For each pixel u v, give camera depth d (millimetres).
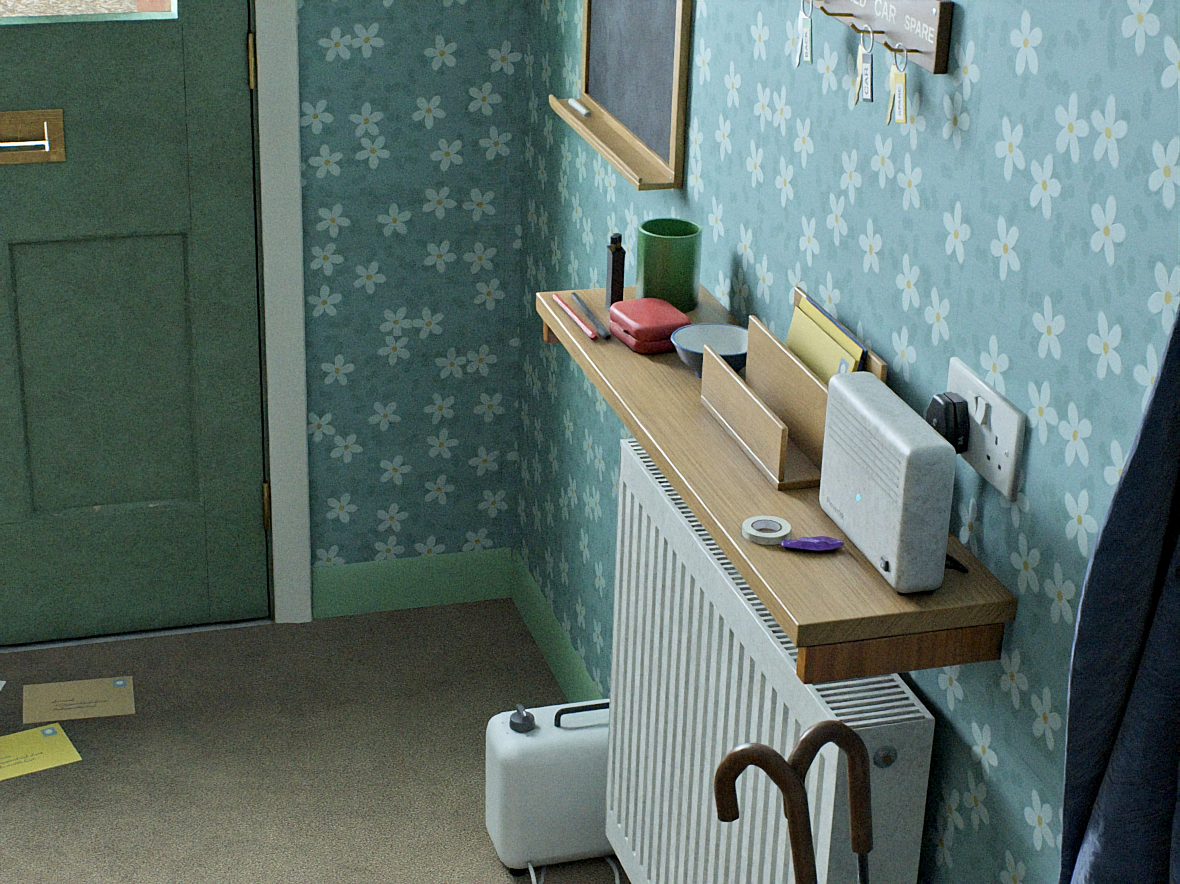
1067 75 1773
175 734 3405
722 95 2588
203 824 3174
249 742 3390
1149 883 1532
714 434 2272
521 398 3703
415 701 3525
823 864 2130
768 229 2477
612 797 2886
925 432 1912
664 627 2580
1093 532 1800
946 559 2013
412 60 3432
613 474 3191
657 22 2777
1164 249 1652
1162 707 1478
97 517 3590
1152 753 1493
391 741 3407
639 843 2769
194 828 3163
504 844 3046
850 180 2233
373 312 3586
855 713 2148
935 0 1968
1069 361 1814
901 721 2130
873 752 2075
